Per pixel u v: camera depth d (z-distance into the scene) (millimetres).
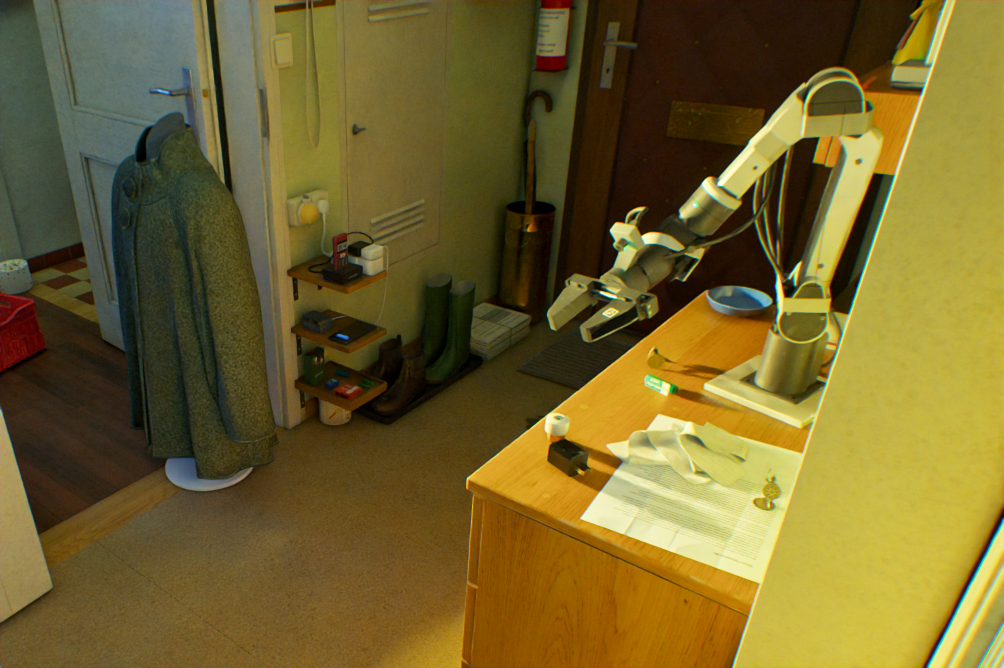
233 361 2020
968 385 583
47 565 2162
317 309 2611
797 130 1027
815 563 716
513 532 1052
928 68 1256
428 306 2953
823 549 706
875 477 652
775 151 1049
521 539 1047
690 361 1321
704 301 1521
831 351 1332
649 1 2660
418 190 2793
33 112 3805
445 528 2235
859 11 2313
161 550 2201
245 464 2277
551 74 3017
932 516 635
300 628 1936
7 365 3159
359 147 2497
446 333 3050
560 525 992
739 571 897
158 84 2389
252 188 2323
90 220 3012
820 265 1094
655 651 973
